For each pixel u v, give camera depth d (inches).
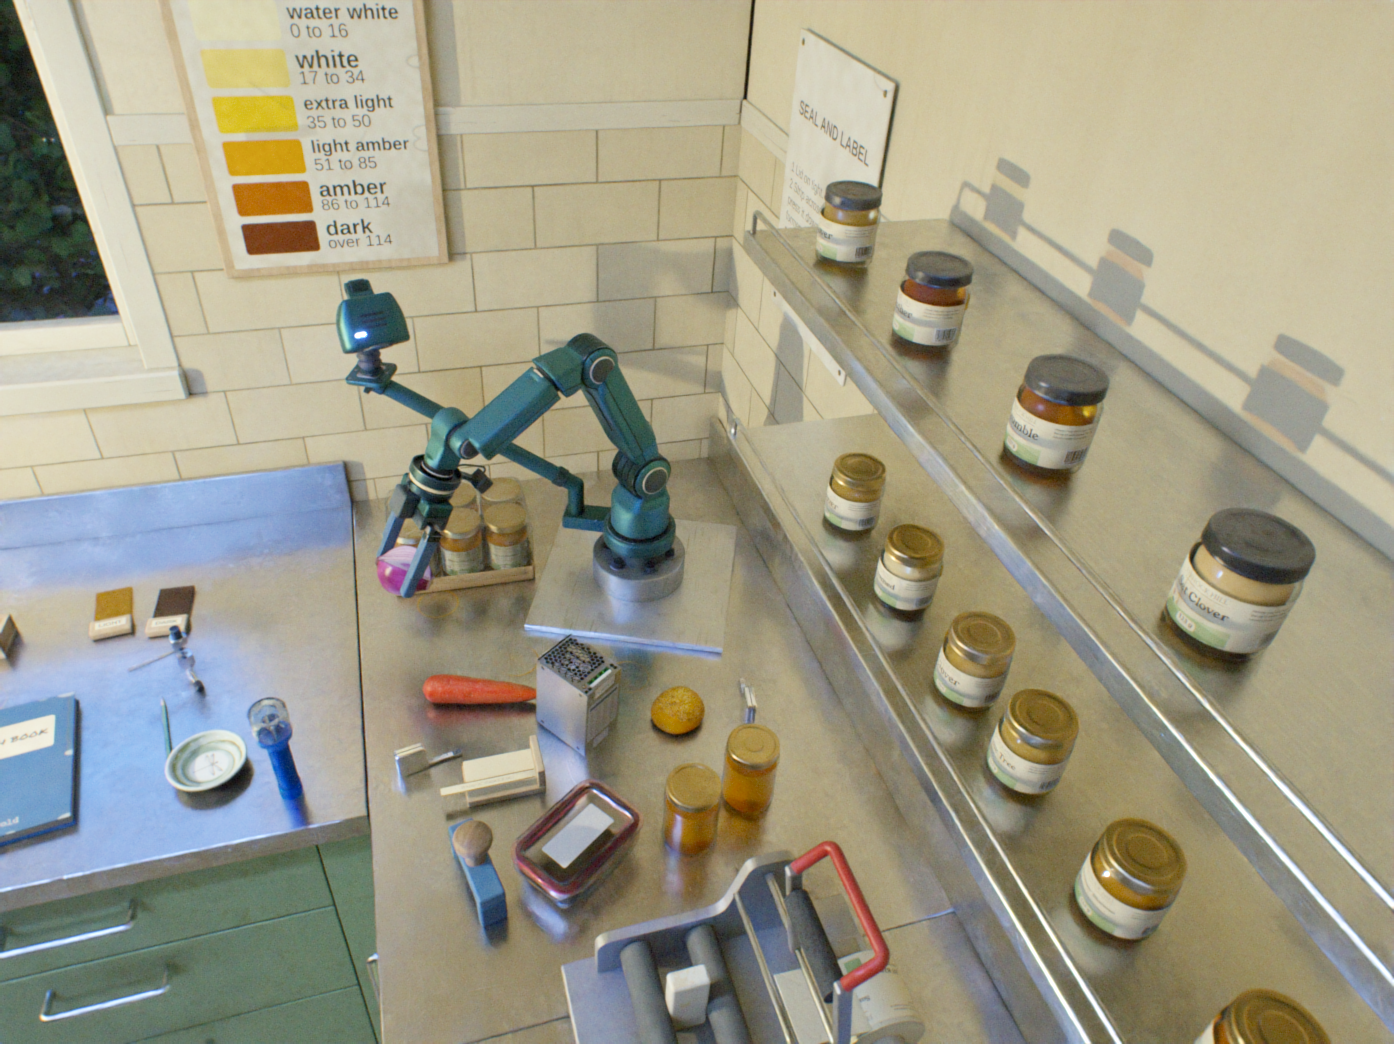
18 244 82.81
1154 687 19.52
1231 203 26.63
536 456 59.77
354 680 55.17
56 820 46.39
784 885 40.60
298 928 53.12
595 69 55.98
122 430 60.39
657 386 69.89
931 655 32.65
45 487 61.16
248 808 48.22
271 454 64.29
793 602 61.08
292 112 52.13
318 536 64.87
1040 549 22.84
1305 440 25.41
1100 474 25.47
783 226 55.75
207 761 49.87
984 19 35.97
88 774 49.26
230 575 61.41
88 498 61.70
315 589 60.85
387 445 66.40
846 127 46.74
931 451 26.13
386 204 56.39
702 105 58.68
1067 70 32.11
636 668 57.12
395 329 52.44
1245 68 25.66
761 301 61.19
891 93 42.32
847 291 33.49
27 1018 50.99
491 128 55.96
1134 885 23.56
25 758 48.98
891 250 36.57
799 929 33.29
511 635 58.67
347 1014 59.65
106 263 57.25
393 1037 40.07
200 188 53.53
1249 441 27.12
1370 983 15.33
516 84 55.23
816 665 58.09
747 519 67.54
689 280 65.58
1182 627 20.46
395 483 68.38
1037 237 34.76
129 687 53.84
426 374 64.10
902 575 33.27
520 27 53.54
